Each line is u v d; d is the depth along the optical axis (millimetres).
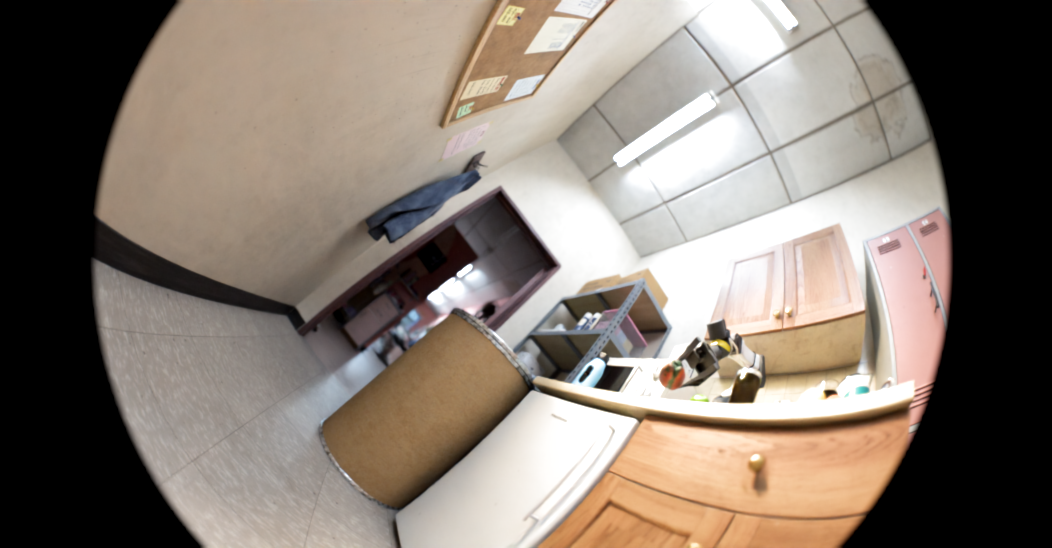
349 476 666
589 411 712
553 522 407
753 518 161
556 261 2508
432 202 1483
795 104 1032
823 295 570
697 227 2343
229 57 158
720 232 2153
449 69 715
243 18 121
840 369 454
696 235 2399
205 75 134
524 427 828
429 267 4189
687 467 359
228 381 421
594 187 2987
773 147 1382
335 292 1618
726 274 1210
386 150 909
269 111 348
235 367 505
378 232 1401
